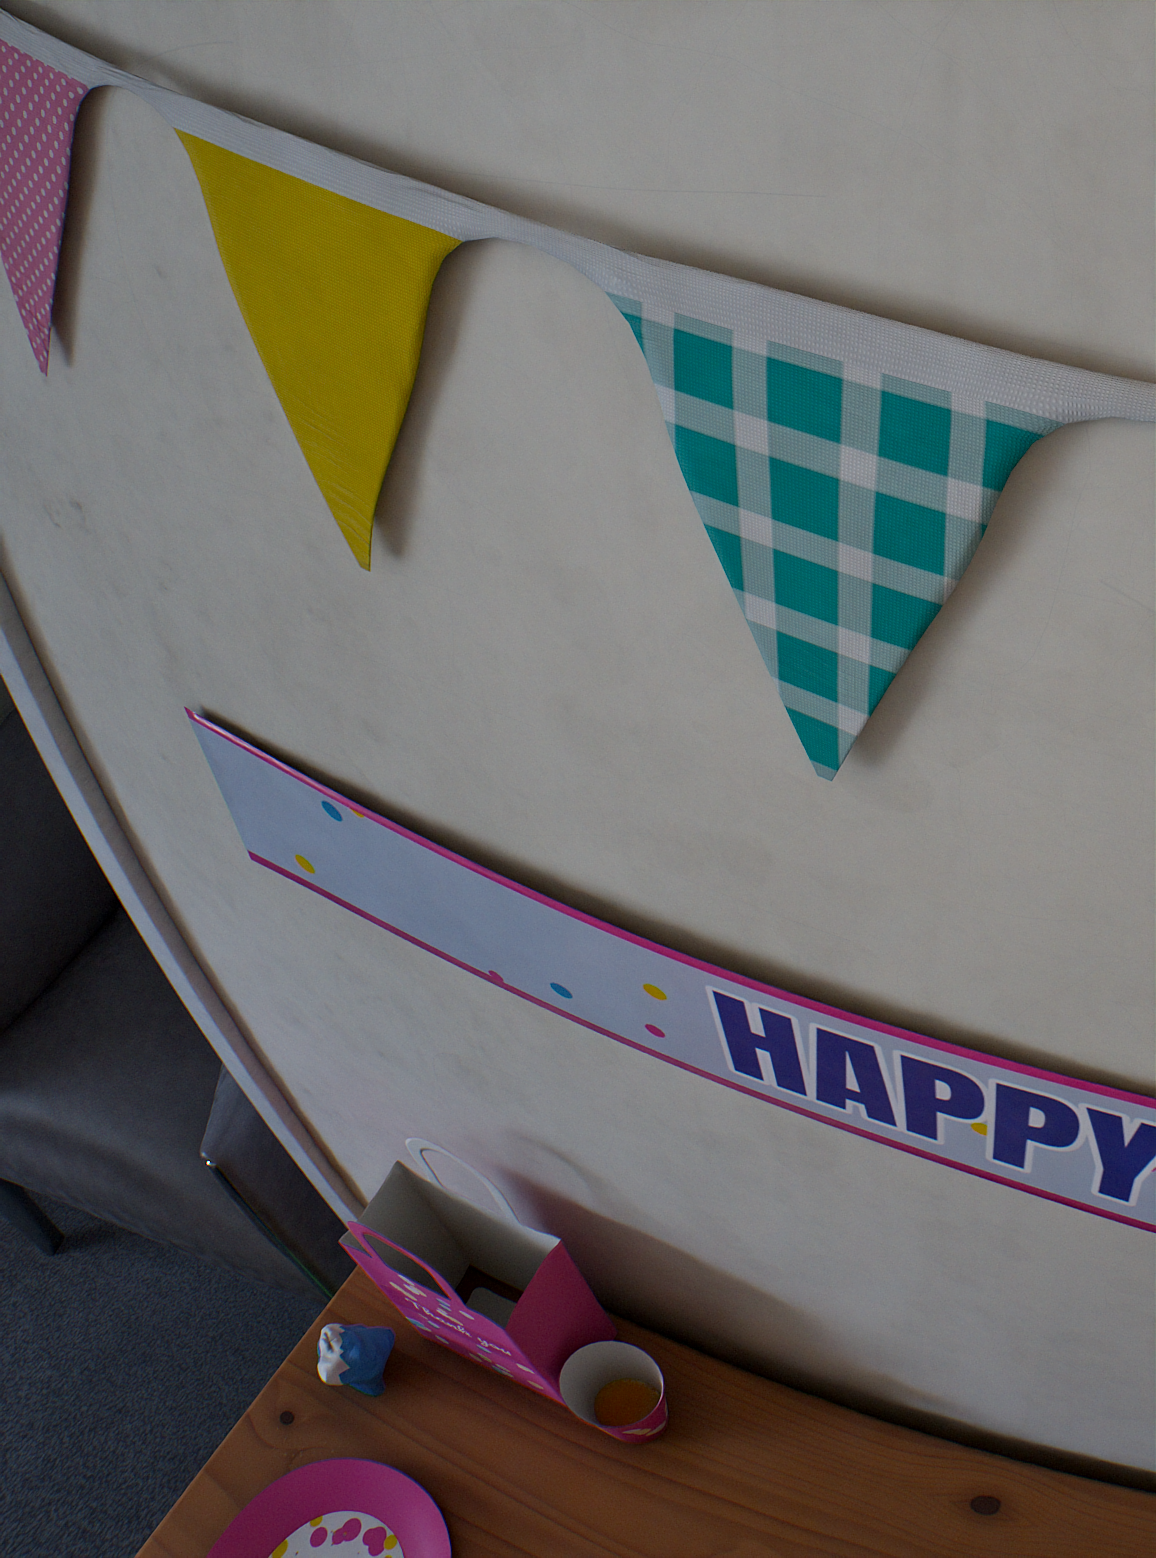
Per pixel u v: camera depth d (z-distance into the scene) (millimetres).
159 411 509
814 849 481
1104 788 418
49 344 524
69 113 437
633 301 380
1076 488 369
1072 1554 673
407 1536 635
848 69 335
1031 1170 541
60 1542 1109
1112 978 462
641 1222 747
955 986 494
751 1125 613
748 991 527
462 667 506
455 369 430
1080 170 327
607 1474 703
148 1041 1283
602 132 368
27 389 550
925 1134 554
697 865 512
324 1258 1124
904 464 373
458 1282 832
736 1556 657
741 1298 767
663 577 440
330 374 442
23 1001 1291
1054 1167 534
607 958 557
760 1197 658
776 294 363
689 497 419
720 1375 797
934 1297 660
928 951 489
